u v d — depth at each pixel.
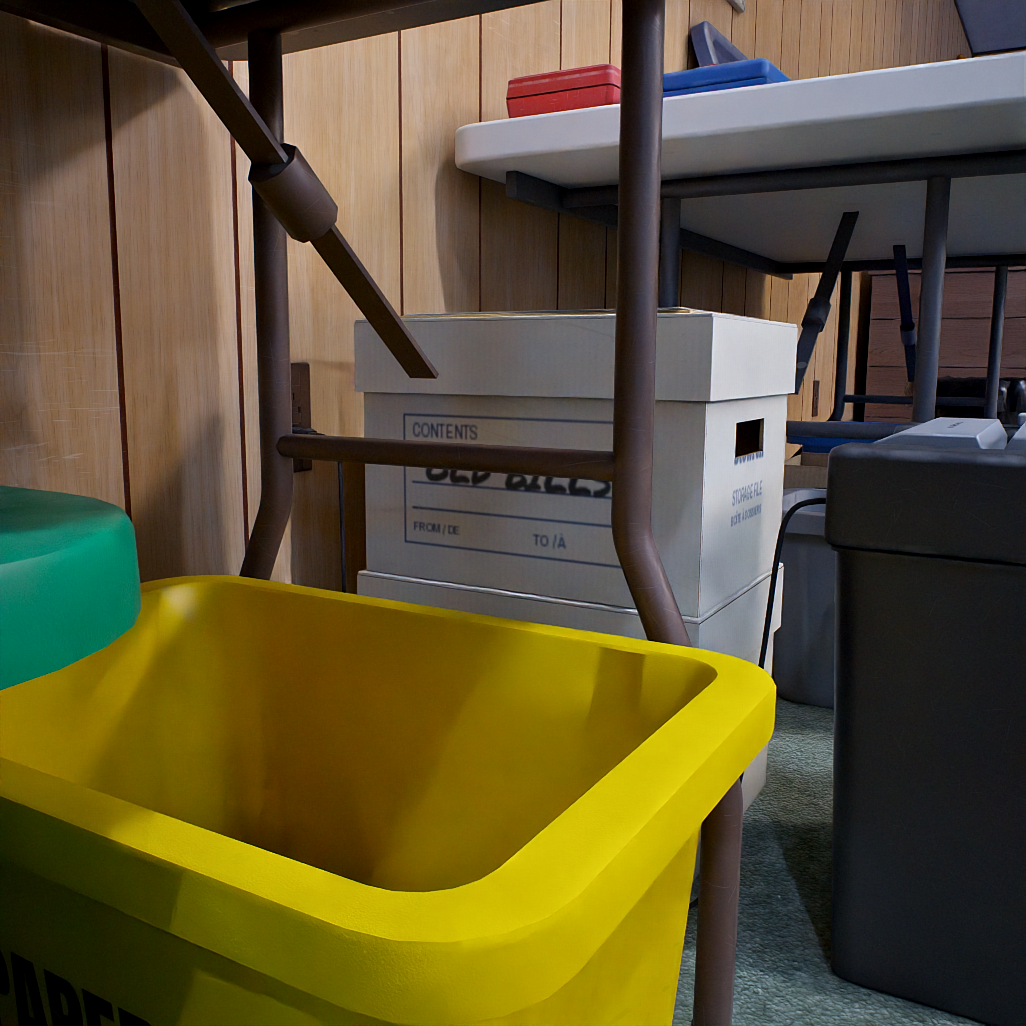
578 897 0.296
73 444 0.793
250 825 0.709
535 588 0.882
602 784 0.372
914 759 0.666
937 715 0.653
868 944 0.706
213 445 0.924
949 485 0.621
